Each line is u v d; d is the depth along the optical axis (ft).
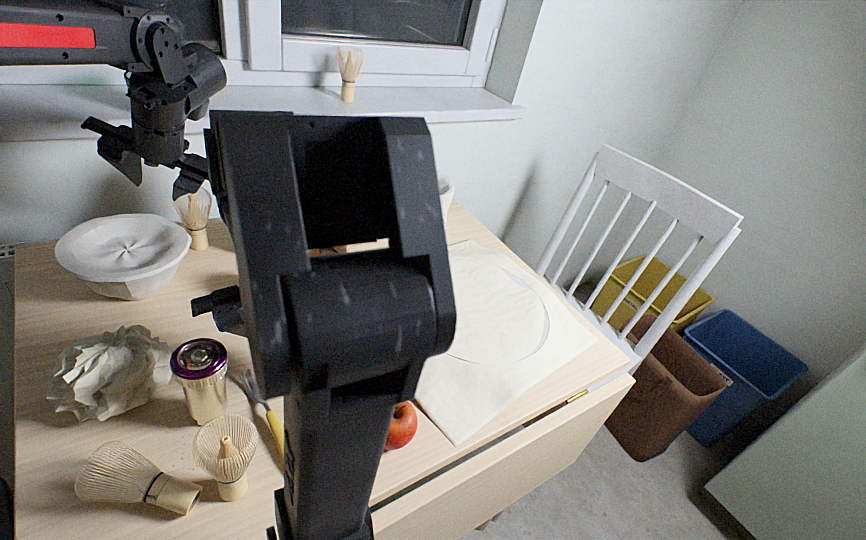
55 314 2.005
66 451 1.585
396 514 1.728
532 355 2.314
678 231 5.990
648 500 4.560
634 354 3.960
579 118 4.577
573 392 2.289
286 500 1.097
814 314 4.959
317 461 0.790
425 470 1.801
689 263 5.964
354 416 0.713
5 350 2.870
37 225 2.535
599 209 5.995
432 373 2.121
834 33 4.328
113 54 1.441
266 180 0.555
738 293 5.550
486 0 3.547
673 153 5.818
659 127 5.534
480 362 2.195
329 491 0.898
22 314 1.971
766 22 4.736
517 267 2.890
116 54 1.451
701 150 5.535
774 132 4.890
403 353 0.649
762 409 5.620
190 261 2.429
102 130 1.925
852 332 4.721
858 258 4.551
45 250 2.282
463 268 2.763
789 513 3.821
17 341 1.869
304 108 2.959
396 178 0.636
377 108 3.224
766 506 3.965
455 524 2.295
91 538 1.408
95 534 1.418
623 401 4.883
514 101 3.940
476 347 2.262
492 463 1.973
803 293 4.999
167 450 1.656
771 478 3.878
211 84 1.865
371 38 3.357
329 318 0.582
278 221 0.560
